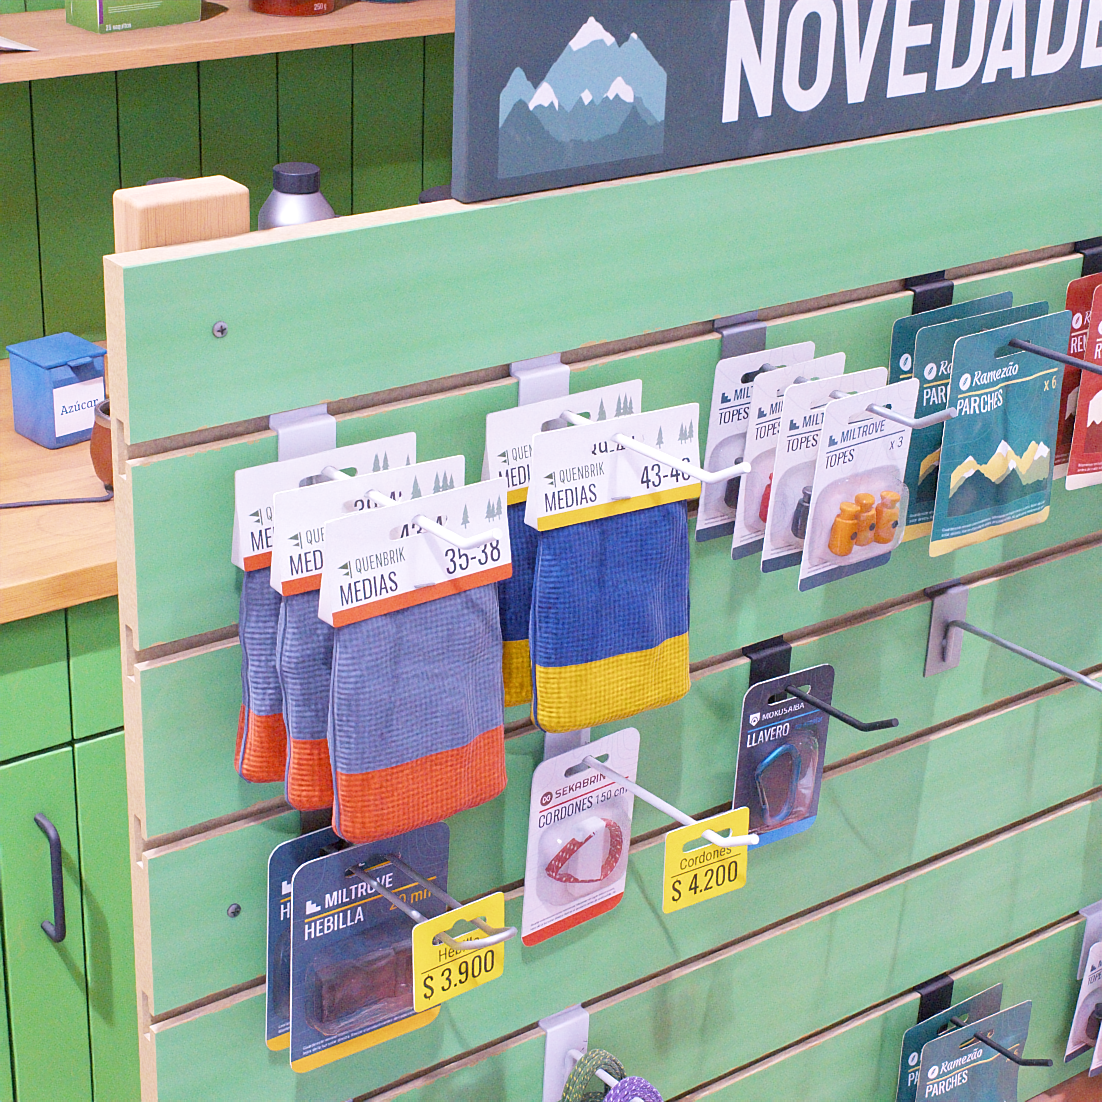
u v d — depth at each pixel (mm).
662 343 1157
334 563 948
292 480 1014
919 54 1195
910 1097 1495
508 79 1040
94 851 2367
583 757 1195
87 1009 2445
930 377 1223
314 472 1020
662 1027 1349
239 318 991
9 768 2266
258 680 1029
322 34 2575
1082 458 1327
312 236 999
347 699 967
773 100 1144
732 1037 1395
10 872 2312
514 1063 1280
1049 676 1462
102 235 2750
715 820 1126
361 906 1104
